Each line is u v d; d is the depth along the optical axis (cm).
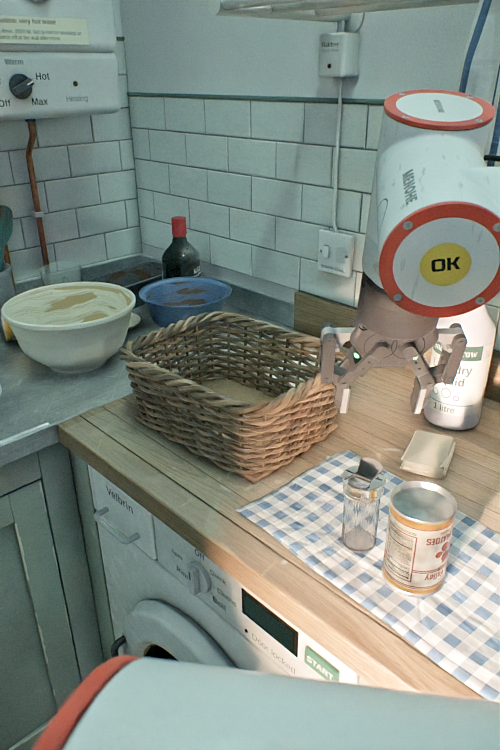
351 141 117.3
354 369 60.0
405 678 61.3
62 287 134.0
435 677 61.4
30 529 113.7
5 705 124.3
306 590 71.8
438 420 103.1
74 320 135.4
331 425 101.7
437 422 103.4
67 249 165.2
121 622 123.4
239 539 79.7
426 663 62.8
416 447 94.8
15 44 115.1
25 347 119.1
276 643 82.0
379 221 40.3
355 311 128.5
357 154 117.2
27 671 125.5
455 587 71.6
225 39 133.2
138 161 168.4
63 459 113.8
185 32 141.2
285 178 132.1
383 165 44.7
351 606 69.6
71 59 123.4
